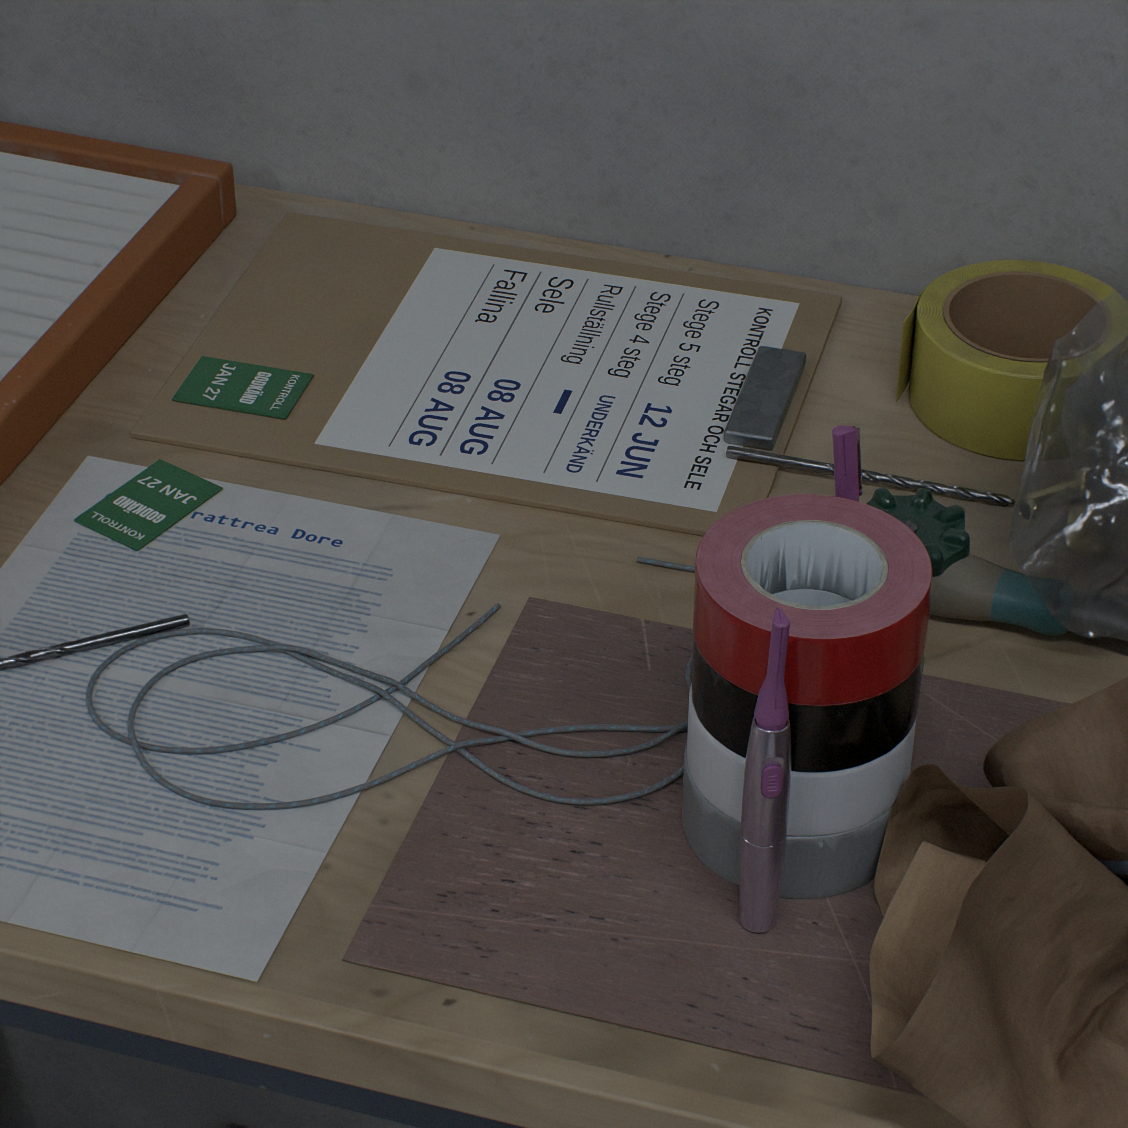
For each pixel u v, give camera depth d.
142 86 1.507
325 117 1.483
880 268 1.434
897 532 1.046
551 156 1.455
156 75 1.500
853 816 1.054
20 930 1.061
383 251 1.458
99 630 1.207
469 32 1.425
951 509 1.137
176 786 1.123
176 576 1.238
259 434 1.322
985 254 1.411
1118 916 1.020
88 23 1.493
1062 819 1.044
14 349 1.345
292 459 1.306
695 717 1.062
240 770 1.134
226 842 1.100
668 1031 1.020
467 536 1.263
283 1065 1.043
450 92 1.450
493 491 1.286
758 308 1.414
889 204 1.410
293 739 1.150
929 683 1.181
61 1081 2.073
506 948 1.053
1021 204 1.387
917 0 1.338
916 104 1.372
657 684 1.179
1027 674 1.188
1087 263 1.396
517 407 1.341
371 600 1.225
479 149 1.466
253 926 1.063
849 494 1.078
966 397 1.304
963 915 0.965
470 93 1.447
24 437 1.305
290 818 1.111
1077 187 1.372
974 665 1.192
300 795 1.122
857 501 1.081
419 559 1.249
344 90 1.469
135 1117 2.072
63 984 1.054
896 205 1.409
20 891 1.077
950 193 1.396
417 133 1.471
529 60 1.424
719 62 1.391
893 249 1.425
